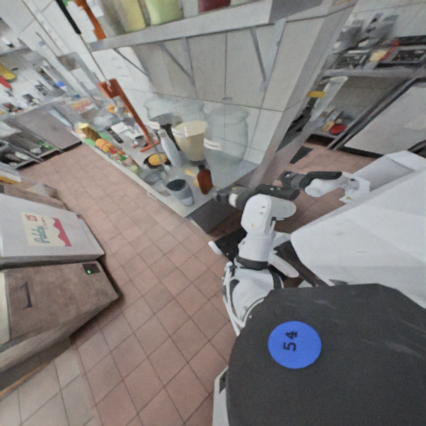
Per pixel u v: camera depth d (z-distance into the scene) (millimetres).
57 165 2783
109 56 770
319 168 1706
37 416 895
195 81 559
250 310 137
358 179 380
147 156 894
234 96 507
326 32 299
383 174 1166
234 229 1421
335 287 88
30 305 687
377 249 80
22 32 1300
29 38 1312
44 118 2492
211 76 500
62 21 785
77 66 829
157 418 817
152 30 349
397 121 1302
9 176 2522
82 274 1103
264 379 53
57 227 1310
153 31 349
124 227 1649
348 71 1228
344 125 1765
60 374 993
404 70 1066
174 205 651
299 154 1895
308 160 1810
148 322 1087
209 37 408
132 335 1057
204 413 802
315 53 328
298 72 350
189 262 1301
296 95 422
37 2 787
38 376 1005
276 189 267
